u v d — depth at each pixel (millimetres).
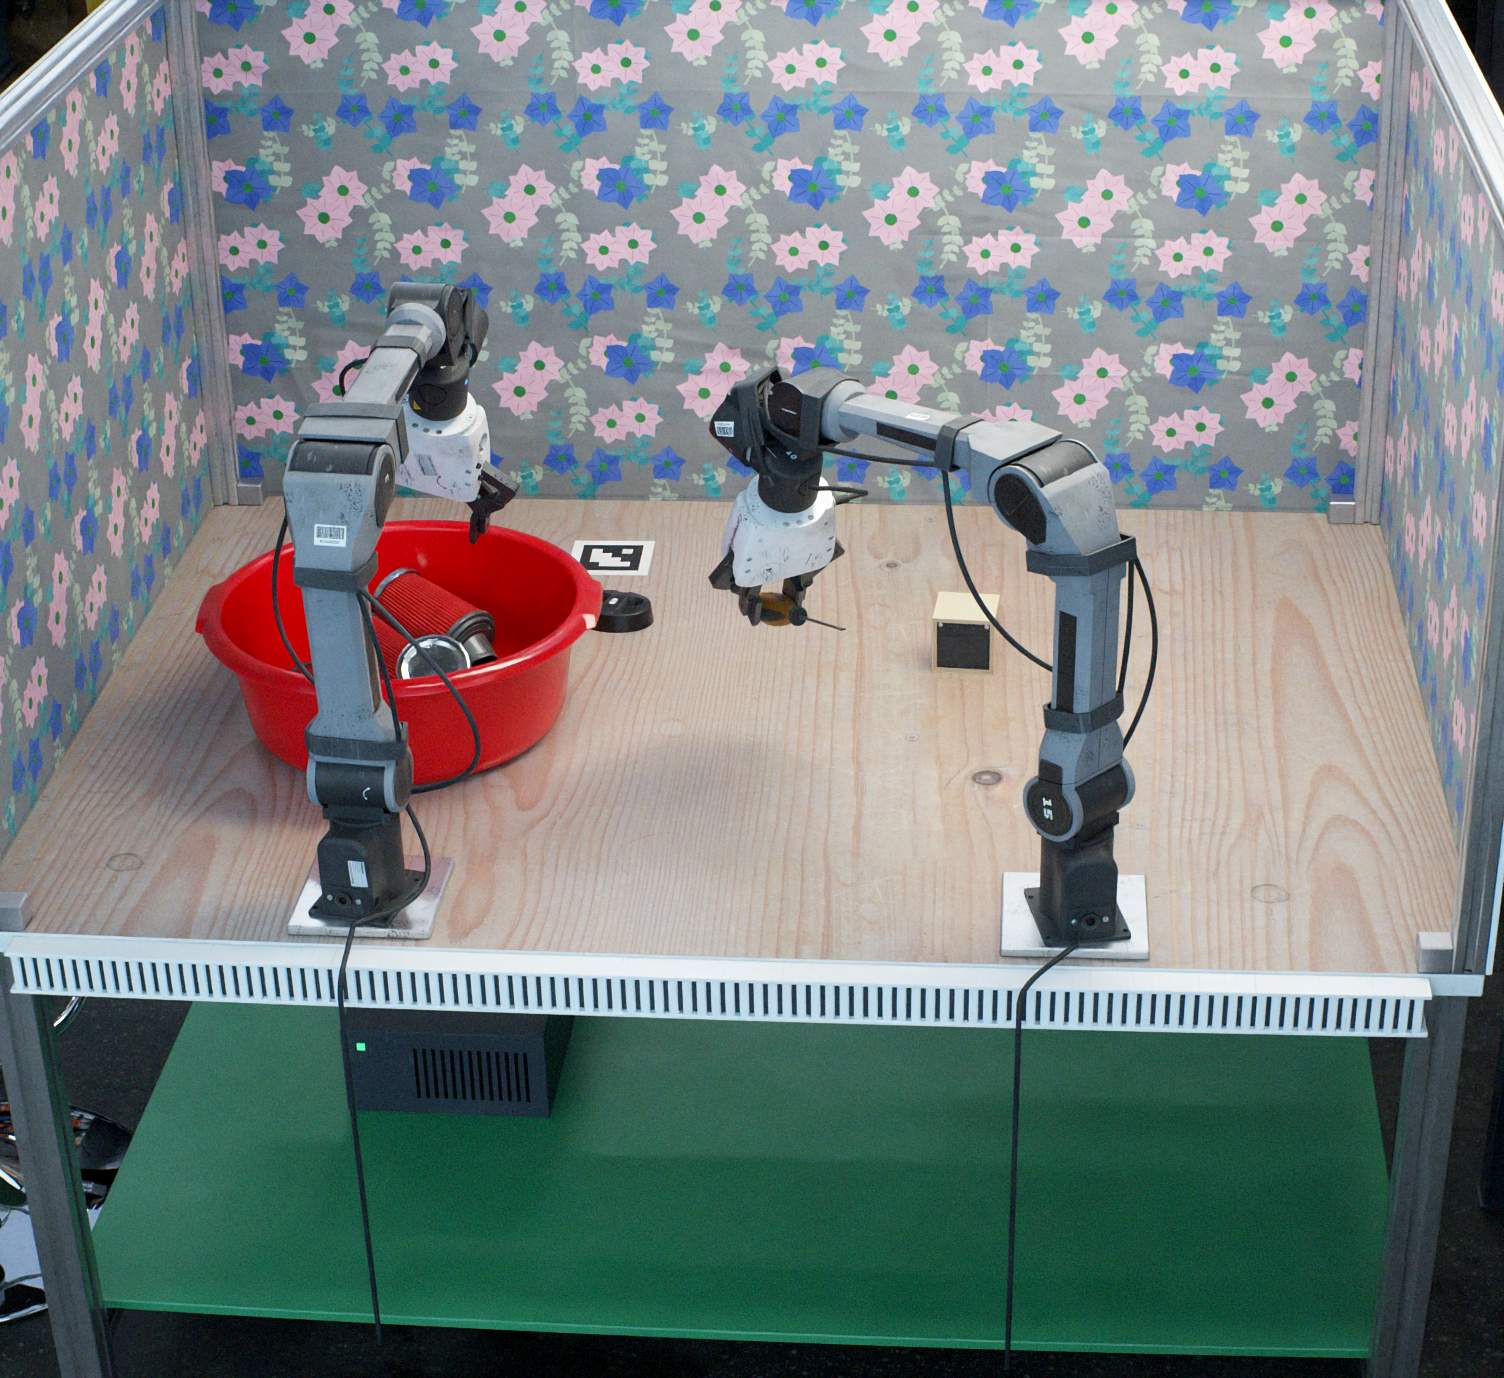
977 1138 3184
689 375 3434
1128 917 2656
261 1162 3170
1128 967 2602
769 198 3322
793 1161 3156
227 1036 3386
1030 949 2615
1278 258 3301
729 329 3402
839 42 3229
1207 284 3324
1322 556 3340
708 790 2898
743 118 3280
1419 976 2580
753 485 2772
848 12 3211
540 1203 3099
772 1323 2918
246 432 3517
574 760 2957
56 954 2662
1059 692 2548
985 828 2821
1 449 2773
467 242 3379
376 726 2612
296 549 2526
